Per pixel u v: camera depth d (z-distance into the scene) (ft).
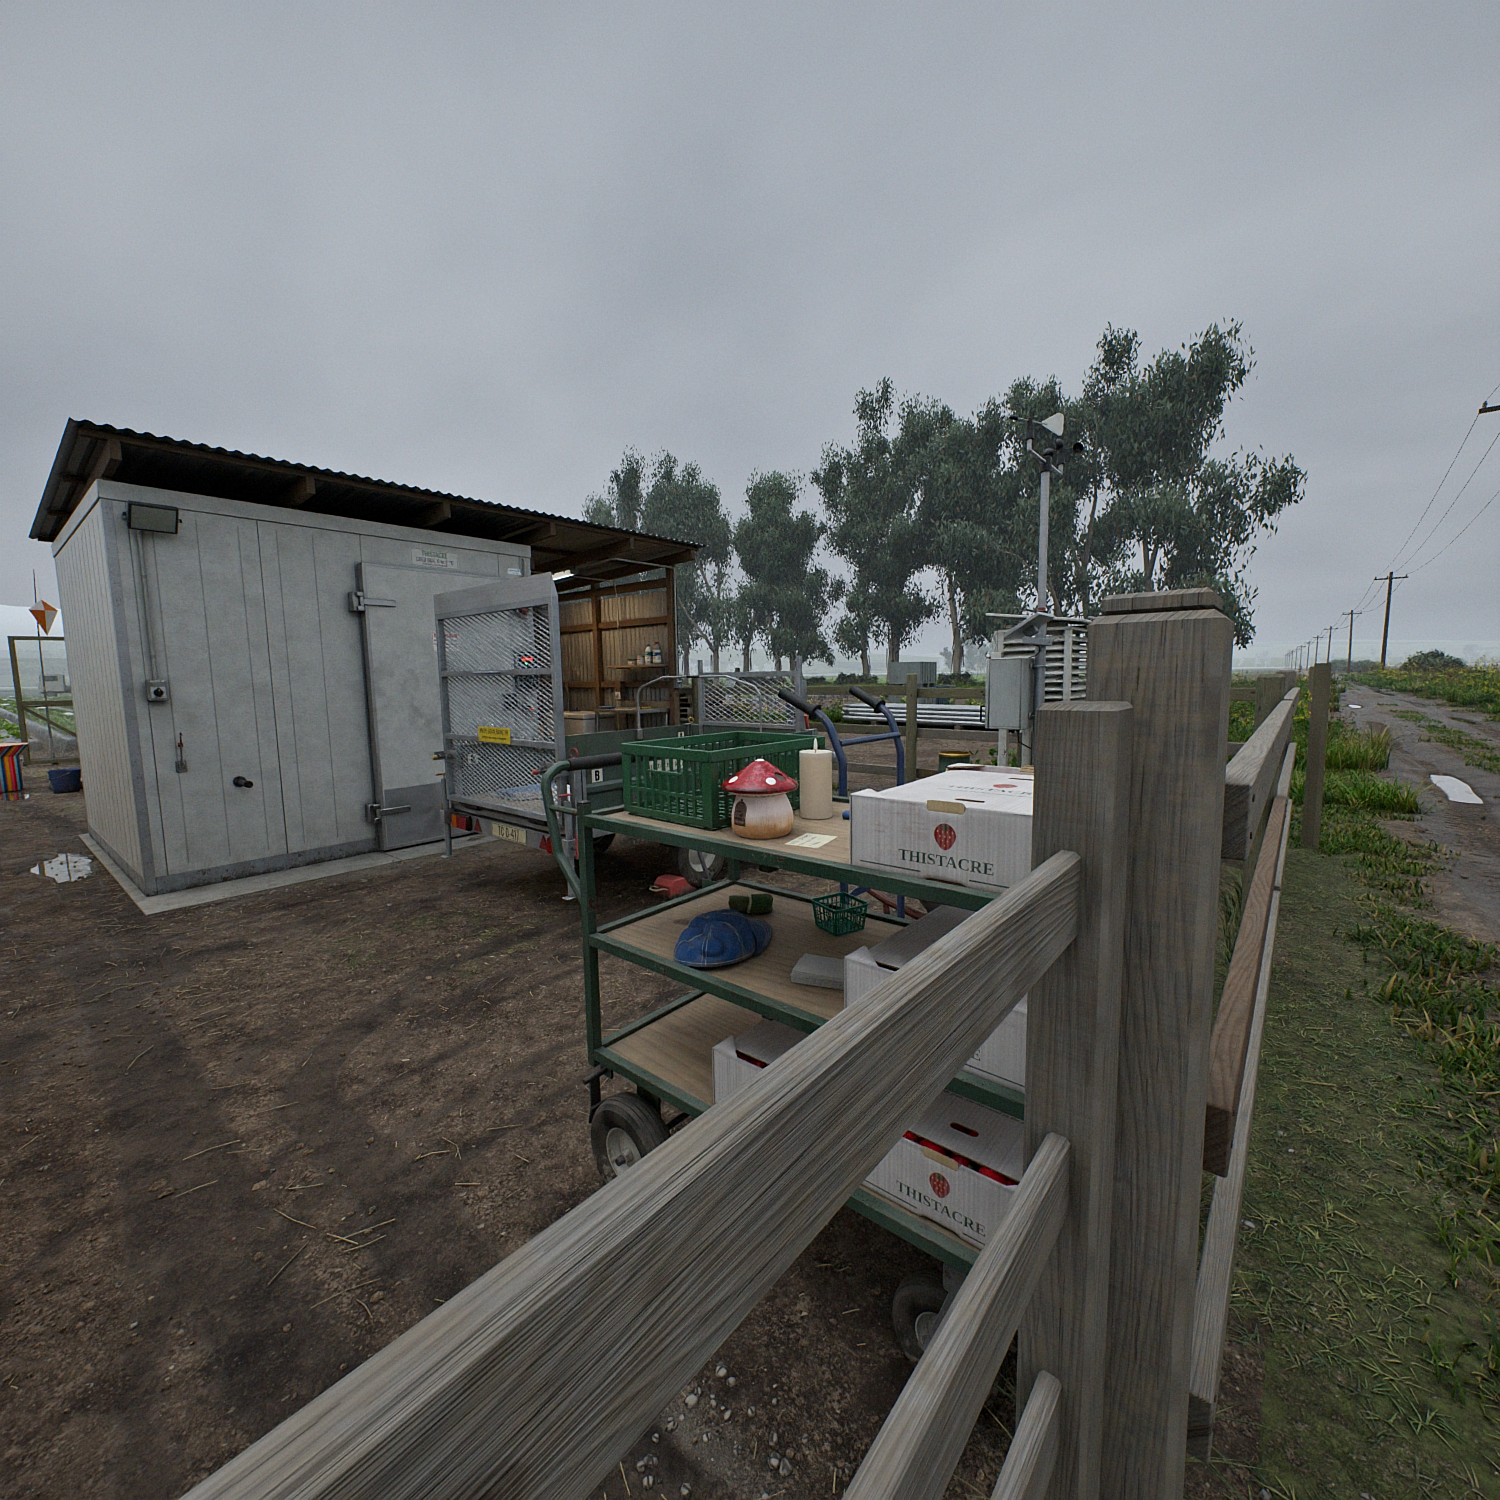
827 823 4.744
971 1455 3.430
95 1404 3.741
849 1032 0.936
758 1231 0.775
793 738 5.643
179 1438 3.564
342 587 14.904
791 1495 3.275
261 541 13.717
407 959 9.657
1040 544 9.955
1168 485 134.672
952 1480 3.327
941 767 9.733
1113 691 2.072
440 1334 0.512
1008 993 1.423
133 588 12.270
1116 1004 1.971
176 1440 3.555
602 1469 0.609
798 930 5.204
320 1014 8.108
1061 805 1.858
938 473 161.908
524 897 12.337
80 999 8.595
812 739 5.311
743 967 4.560
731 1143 0.732
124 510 12.121
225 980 9.082
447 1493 0.493
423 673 16.081
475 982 8.902
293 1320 4.223
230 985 8.928
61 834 18.239
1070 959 1.881
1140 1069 2.123
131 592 12.253
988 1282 1.480
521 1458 0.541
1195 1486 3.284
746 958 4.621
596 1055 5.175
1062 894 1.712
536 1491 0.554
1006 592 155.539
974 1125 3.749
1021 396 150.242
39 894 12.992
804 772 4.871
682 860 12.262
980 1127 3.731
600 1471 0.607
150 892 12.681
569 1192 5.235
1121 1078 2.161
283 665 14.128
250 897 12.595
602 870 13.989
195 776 13.106
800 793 4.938
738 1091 0.806
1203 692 1.923
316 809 14.750
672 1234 0.663
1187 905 1.998
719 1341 0.730
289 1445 0.440
